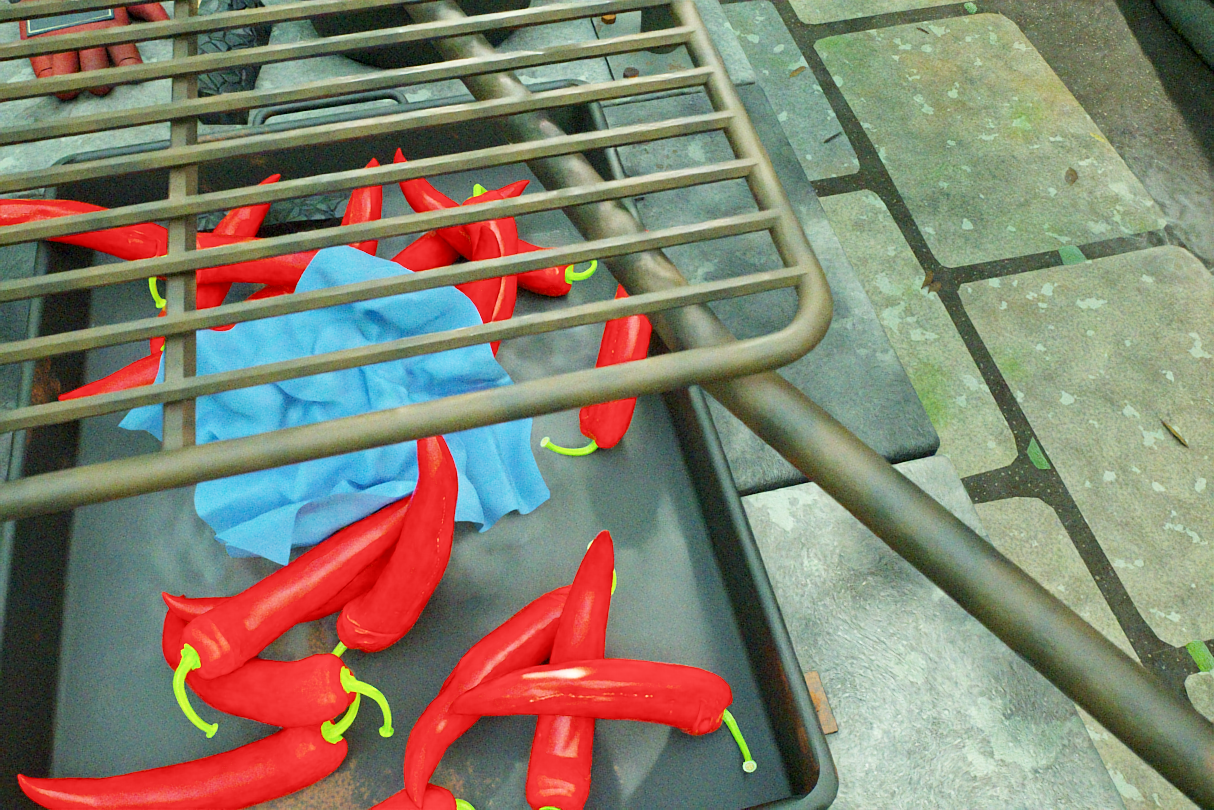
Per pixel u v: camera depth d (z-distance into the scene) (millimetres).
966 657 608
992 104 1654
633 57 938
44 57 909
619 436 660
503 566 633
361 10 340
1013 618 228
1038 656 227
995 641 614
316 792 554
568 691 514
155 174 788
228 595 622
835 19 1790
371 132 300
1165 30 1772
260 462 234
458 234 732
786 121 1630
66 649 601
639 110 903
